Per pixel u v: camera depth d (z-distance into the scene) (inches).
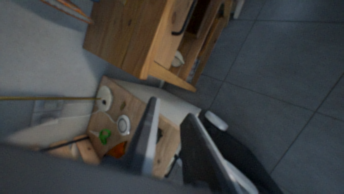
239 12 31.70
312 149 23.34
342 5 22.53
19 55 12.66
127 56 10.01
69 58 16.64
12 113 14.19
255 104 29.25
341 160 21.26
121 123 16.45
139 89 24.76
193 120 2.87
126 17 10.58
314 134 23.34
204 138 2.18
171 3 8.21
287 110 25.84
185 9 11.00
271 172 26.61
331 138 22.10
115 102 18.46
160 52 10.62
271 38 28.40
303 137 24.16
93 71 20.47
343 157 21.17
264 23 29.43
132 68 9.47
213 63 36.13
